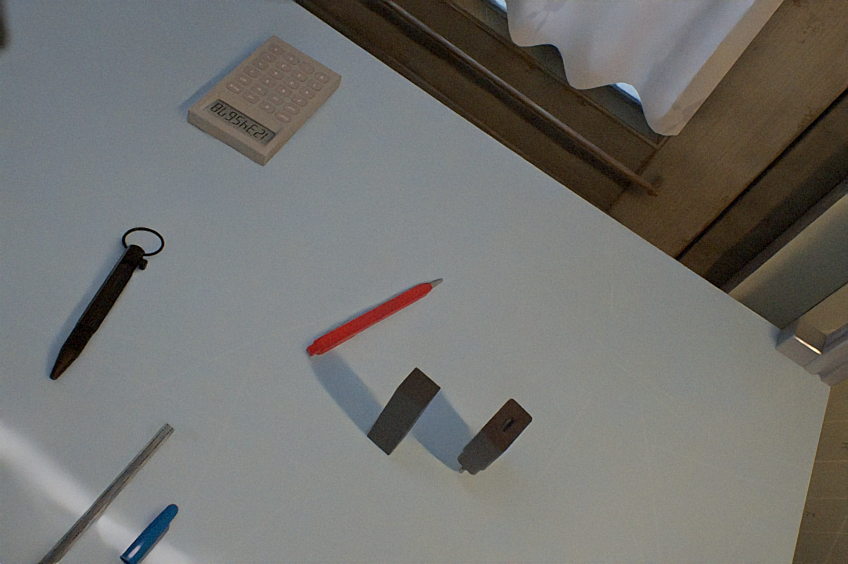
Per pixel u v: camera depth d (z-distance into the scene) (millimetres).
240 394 539
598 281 706
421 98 770
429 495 541
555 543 551
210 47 716
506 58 859
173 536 476
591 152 873
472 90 910
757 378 700
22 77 631
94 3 701
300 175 665
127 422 505
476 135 765
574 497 576
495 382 610
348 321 599
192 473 500
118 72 666
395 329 608
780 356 724
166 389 525
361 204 669
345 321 598
